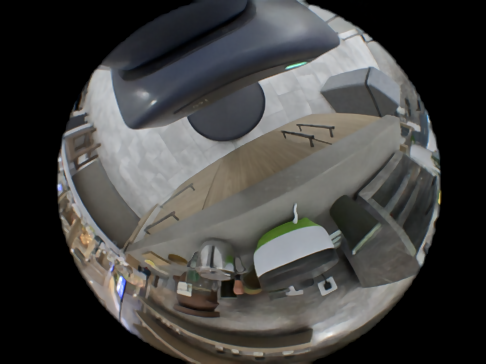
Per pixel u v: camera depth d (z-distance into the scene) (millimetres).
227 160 692
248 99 610
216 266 160
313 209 209
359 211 144
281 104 838
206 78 52
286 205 192
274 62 55
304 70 627
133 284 575
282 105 843
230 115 656
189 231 224
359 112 534
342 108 702
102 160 703
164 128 817
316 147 284
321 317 147
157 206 1062
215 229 208
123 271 954
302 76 670
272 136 646
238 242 238
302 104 836
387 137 129
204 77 50
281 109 863
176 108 70
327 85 628
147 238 327
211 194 384
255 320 264
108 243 435
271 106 846
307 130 445
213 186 438
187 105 75
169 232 269
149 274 498
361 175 182
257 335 162
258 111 658
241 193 249
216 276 156
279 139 521
